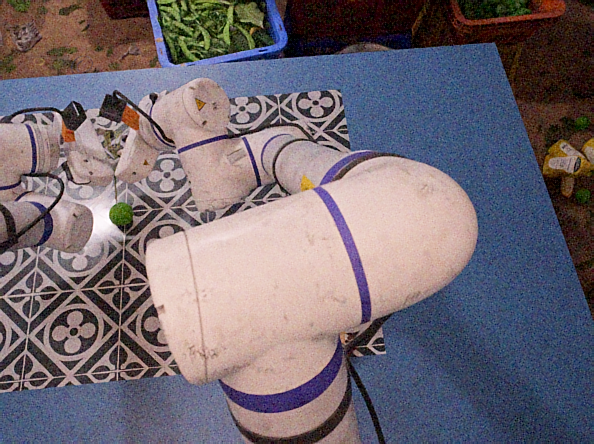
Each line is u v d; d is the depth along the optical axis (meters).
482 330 1.143
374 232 0.365
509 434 1.051
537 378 1.099
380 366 1.110
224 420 1.063
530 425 1.058
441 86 1.442
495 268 1.207
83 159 1.042
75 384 1.094
